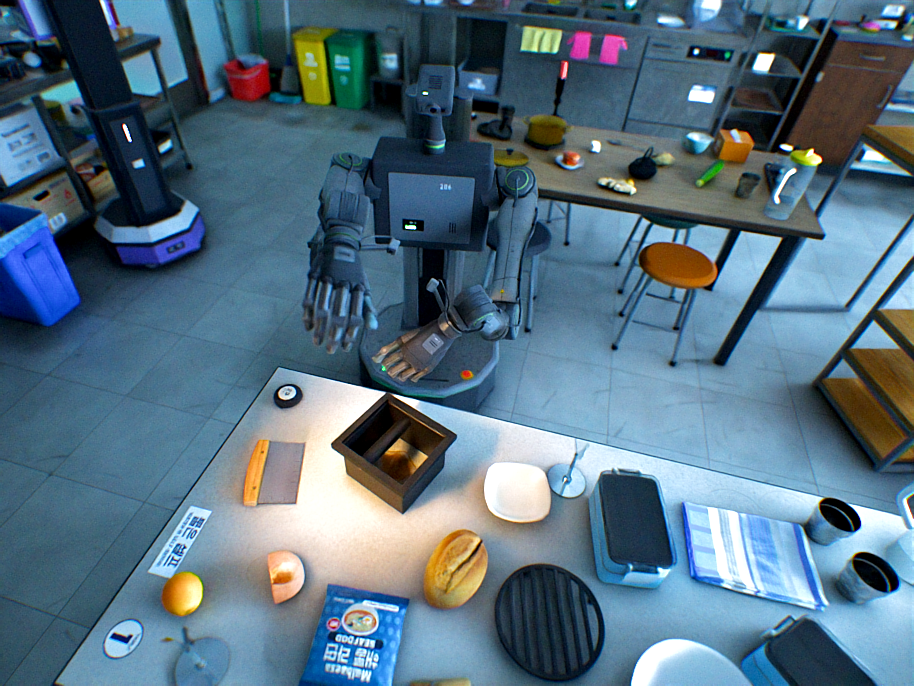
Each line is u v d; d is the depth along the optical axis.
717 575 0.965
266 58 5.122
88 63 2.242
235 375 2.329
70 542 1.756
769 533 1.041
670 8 3.988
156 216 2.767
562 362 2.465
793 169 1.869
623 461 1.168
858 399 2.276
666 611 0.938
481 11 3.789
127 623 0.892
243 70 4.566
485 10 3.810
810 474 2.061
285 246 3.085
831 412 2.301
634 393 2.339
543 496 1.074
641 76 3.806
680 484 1.131
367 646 0.848
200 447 2.048
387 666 0.833
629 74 3.807
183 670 0.840
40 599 1.623
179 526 1.020
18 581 1.659
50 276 2.445
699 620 0.929
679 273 2.209
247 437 1.178
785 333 2.679
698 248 3.238
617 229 3.367
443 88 1.386
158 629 0.887
